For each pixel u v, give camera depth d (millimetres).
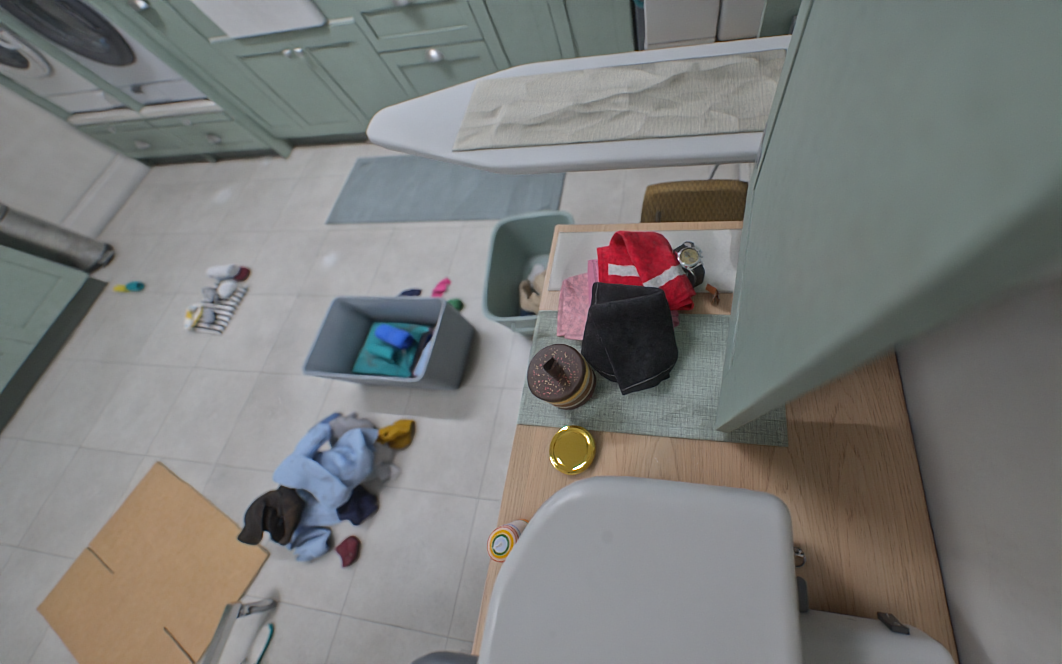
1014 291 311
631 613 269
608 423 490
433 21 1527
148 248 2172
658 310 468
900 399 448
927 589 374
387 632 1182
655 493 301
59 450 1684
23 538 1532
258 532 1223
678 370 504
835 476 427
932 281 80
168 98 2005
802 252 197
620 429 484
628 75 693
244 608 1192
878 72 135
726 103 622
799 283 182
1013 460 306
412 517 1312
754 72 641
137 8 1558
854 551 396
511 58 1642
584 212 1746
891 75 123
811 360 145
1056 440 273
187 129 2127
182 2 1557
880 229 105
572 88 704
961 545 357
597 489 309
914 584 378
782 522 279
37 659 1325
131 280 2081
